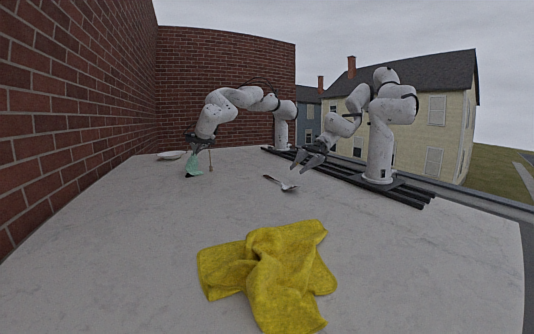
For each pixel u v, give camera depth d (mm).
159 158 1103
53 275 154
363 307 187
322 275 250
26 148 258
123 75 1060
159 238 326
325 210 477
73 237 259
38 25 232
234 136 3151
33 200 267
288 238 340
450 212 392
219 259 286
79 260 208
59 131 412
